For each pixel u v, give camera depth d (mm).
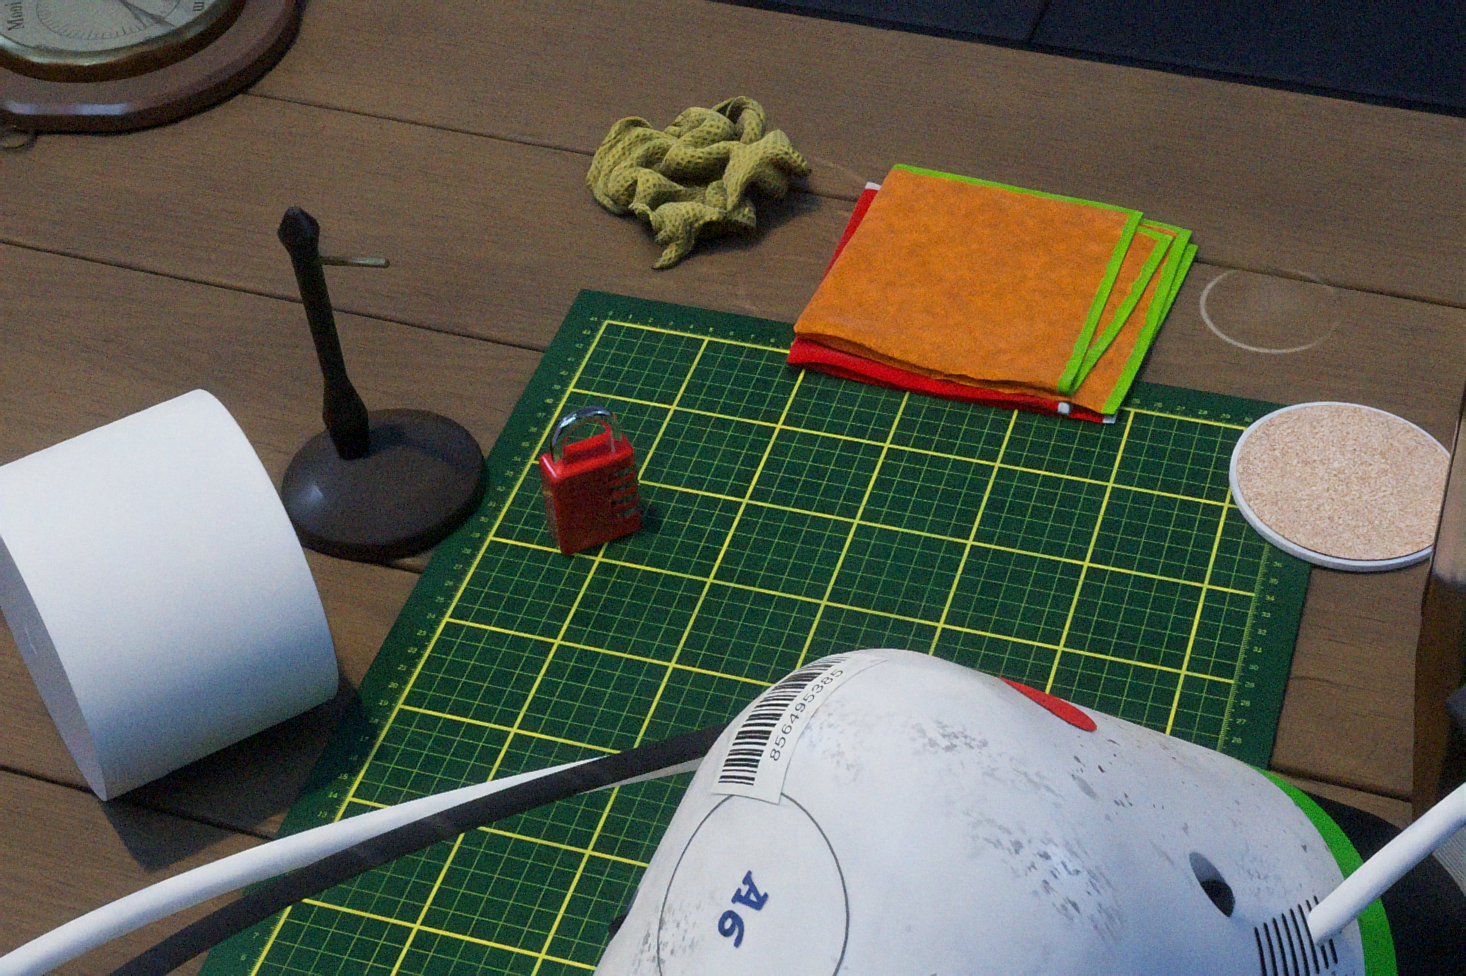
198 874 491
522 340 1206
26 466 965
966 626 1055
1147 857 452
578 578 1086
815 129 1316
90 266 1263
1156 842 457
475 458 1129
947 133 1308
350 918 963
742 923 442
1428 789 914
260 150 1327
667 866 466
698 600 1073
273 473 1148
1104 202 1260
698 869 455
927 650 1047
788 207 1270
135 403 1187
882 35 1375
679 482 1126
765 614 1066
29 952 473
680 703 1032
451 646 1061
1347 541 1073
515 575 1090
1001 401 1151
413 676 1050
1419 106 2585
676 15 1399
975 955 428
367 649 1067
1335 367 1164
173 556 942
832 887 434
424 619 1073
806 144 1308
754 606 1069
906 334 1171
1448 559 931
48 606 925
